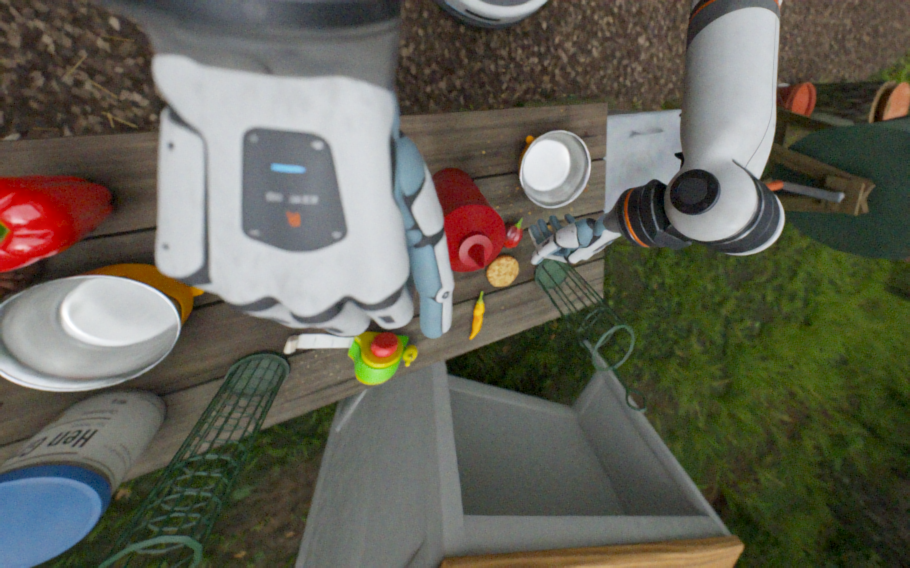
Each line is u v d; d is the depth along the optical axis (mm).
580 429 1433
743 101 214
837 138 989
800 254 2642
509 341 1506
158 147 320
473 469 914
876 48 2389
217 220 83
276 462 1163
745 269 2304
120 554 225
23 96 723
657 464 1167
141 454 373
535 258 356
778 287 2608
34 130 741
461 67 1121
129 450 321
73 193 264
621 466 1250
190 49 68
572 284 610
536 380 1644
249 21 52
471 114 449
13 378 278
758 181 194
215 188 80
